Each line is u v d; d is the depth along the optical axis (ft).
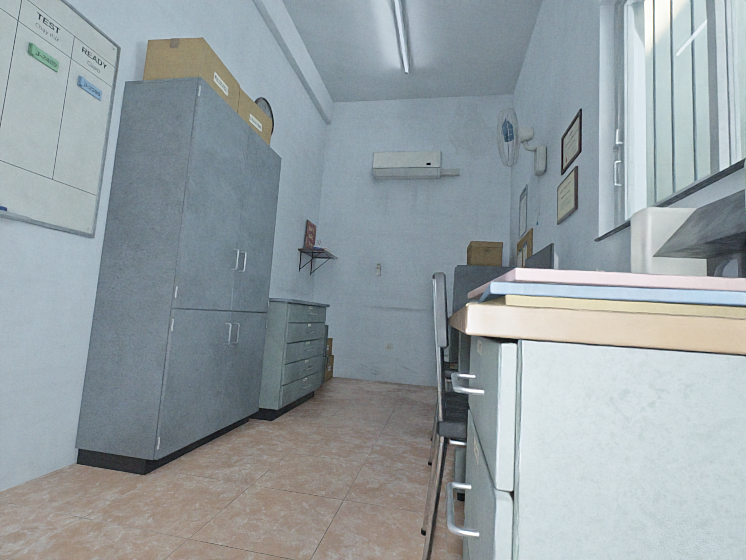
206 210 6.031
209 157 6.045
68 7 5.071
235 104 7.120
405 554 3.864
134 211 5.725
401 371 14.162
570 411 1.046
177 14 7.119
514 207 13.217
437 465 3.075
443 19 11.165
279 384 8.239
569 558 1.008
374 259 14.832
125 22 6.008
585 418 1.038
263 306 8.086
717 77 3.694
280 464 5.928
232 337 6.944
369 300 14.689
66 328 5.287
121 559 3.515
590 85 6.416
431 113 15.054
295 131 12.748
